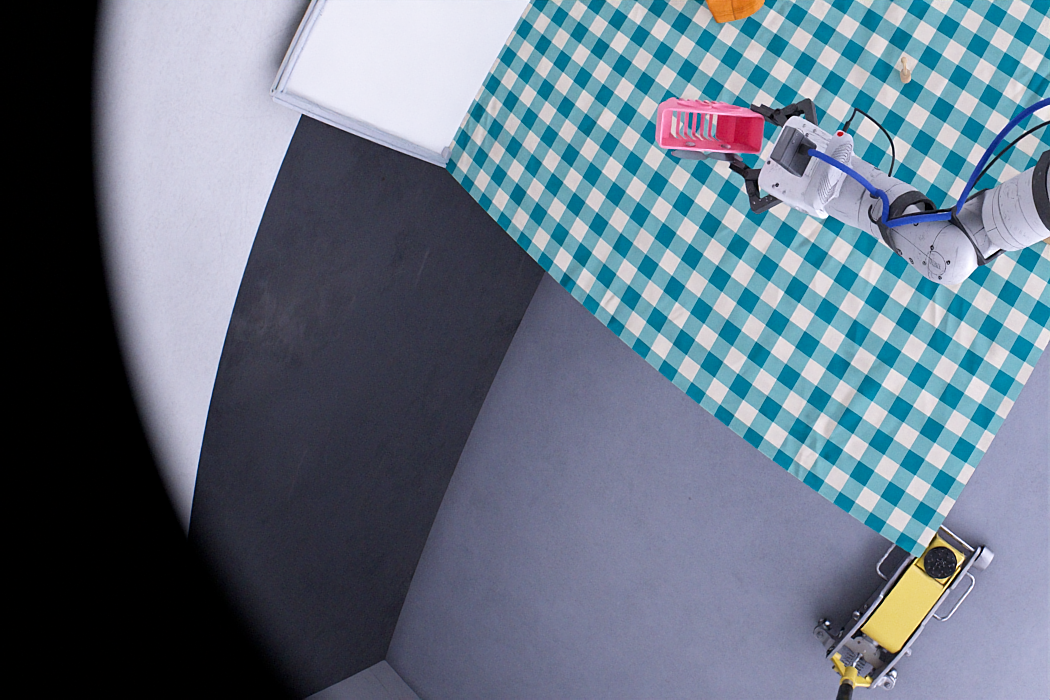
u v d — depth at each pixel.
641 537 2.049
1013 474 2.062
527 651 1.944
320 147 1.114
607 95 1.450
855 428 1.292
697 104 0.986
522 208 1.406
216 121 0.824
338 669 1.568
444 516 2.060
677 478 2.092
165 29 0.658
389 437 1.654
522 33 1.491
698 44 1.464
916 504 1.256
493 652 1.938
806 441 1.290
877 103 1.421
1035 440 2.082
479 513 2.065
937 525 1.246
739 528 2.052
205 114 0.793
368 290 1.401
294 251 1.115
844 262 1.360
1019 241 0.775
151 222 0.707
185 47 0.711
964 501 2.050
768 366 1.323
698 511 2.067
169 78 0.692
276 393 1.137
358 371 1.440
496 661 1.929
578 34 1.483
